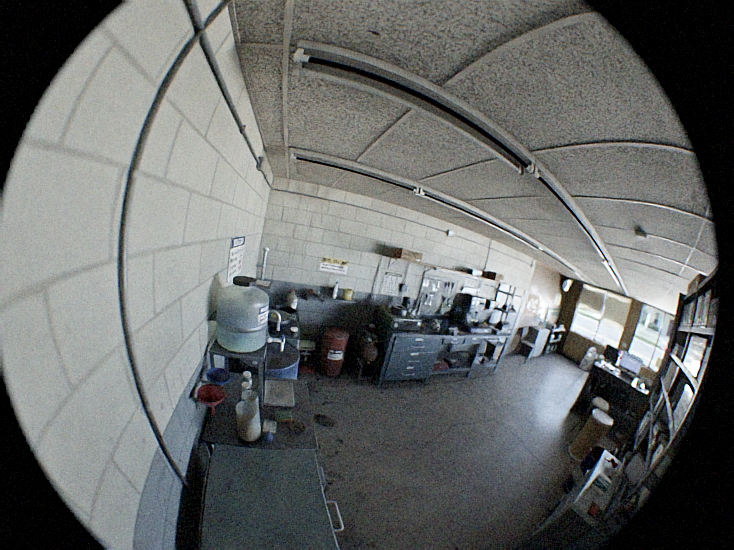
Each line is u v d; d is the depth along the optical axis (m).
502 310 4.096
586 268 2.883
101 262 0.254
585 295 4.839
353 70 0.535
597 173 0.585
